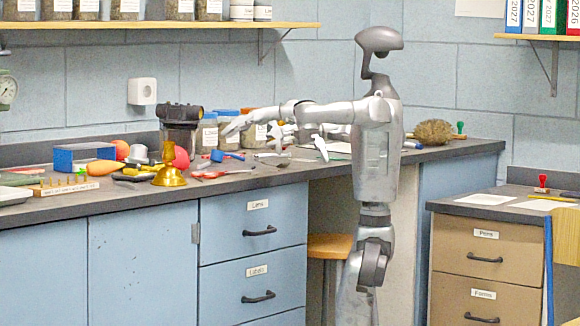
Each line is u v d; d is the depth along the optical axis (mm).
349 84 4863
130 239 3137
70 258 2982
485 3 4601
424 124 4402
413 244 4241
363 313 3408
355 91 4899
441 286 4180
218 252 3414
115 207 3054
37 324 2918
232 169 3633
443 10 4723
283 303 3668
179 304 3306
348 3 4806
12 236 2834
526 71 4530
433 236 4183
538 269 3949
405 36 4839
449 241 4145
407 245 4255
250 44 4368
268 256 3590
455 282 4145
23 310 2880
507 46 4568
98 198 3043
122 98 3904
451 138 4637
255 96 4418
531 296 3973
